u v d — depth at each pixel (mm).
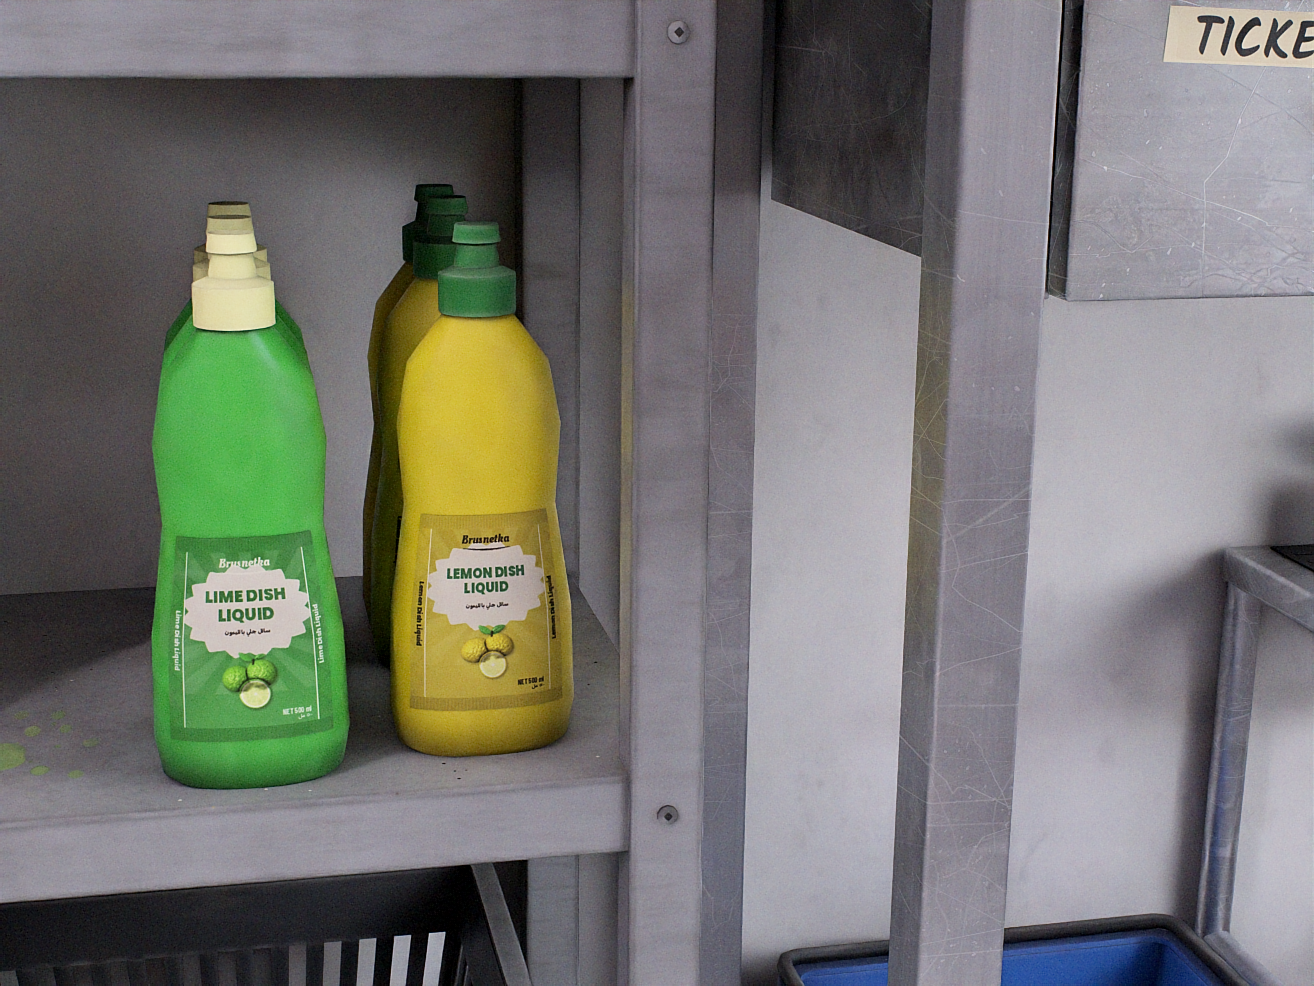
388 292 941
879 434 1136
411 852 796
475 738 822
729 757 1104
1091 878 1246
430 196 889
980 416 682
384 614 918
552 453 809
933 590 699
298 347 816
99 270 1017
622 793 810
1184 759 1239
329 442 1067
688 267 756
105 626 989
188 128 1009
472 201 1050
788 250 1096
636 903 821
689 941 831
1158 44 670
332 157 1028
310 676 784
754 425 1058
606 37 729
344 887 1083
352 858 791
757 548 1138
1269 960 1293
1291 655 1236
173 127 1007
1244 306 1167
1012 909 1239
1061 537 1179
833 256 1103
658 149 742
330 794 787
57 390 1028
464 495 798
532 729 828
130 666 931
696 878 824
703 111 742
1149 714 1224
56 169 1000
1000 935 738
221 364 749
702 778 813
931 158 682
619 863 838
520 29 722
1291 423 1194
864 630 1166
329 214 1036
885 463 1142
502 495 801
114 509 1050
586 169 1059
